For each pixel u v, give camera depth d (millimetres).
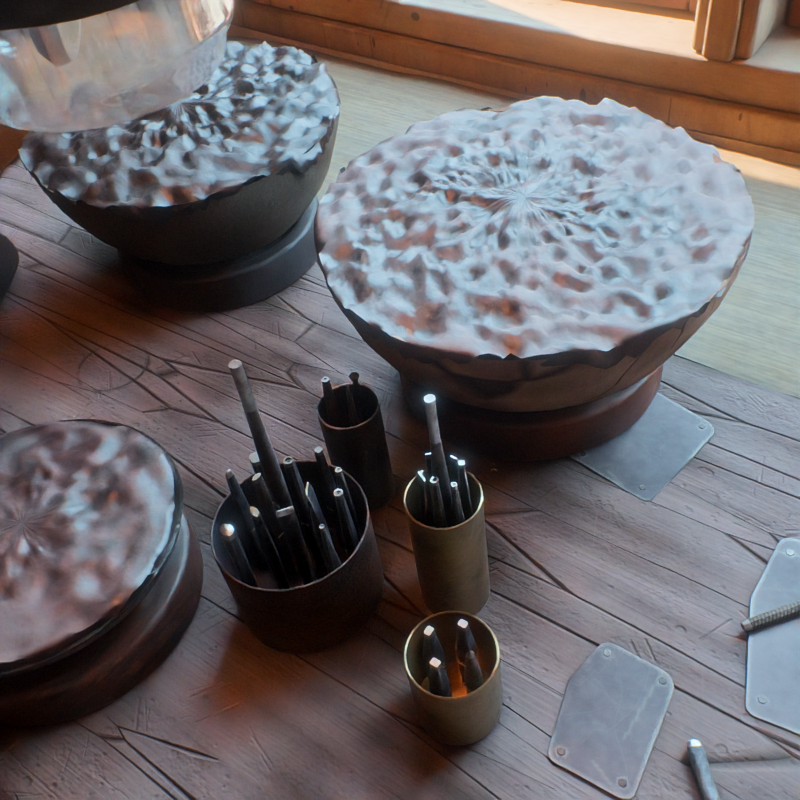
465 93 968
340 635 522
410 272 544
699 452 599
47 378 724
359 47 1044
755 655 498
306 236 766
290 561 551
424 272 536
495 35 935
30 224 883
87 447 554
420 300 523
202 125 701
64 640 465
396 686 509
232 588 500
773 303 691
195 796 480
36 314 783
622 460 600
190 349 729
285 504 490
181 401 689
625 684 494
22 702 495
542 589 541
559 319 498
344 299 534
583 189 578
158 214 642
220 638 543
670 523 563
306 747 491
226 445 651
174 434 664
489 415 593
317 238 577
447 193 586
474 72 970
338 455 553
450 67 985
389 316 519
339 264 557
